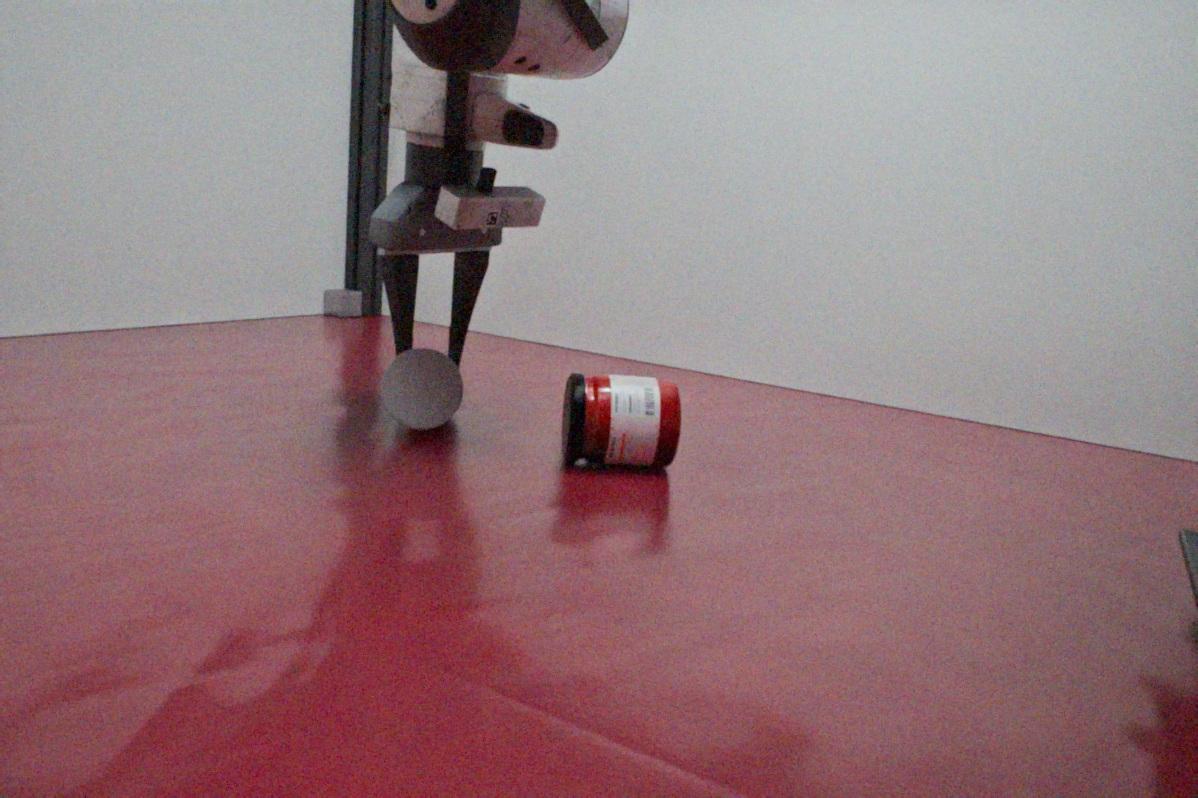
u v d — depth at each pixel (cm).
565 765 29.6
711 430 78.9
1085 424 88.3
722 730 32.5
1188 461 84.2
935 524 58.5
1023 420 91.0
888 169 94.2
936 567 50.8
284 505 51.0
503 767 29.2
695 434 76.9
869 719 34.2
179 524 46.8
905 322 95.5
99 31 93.1
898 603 45.3
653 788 28.9
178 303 107.0
